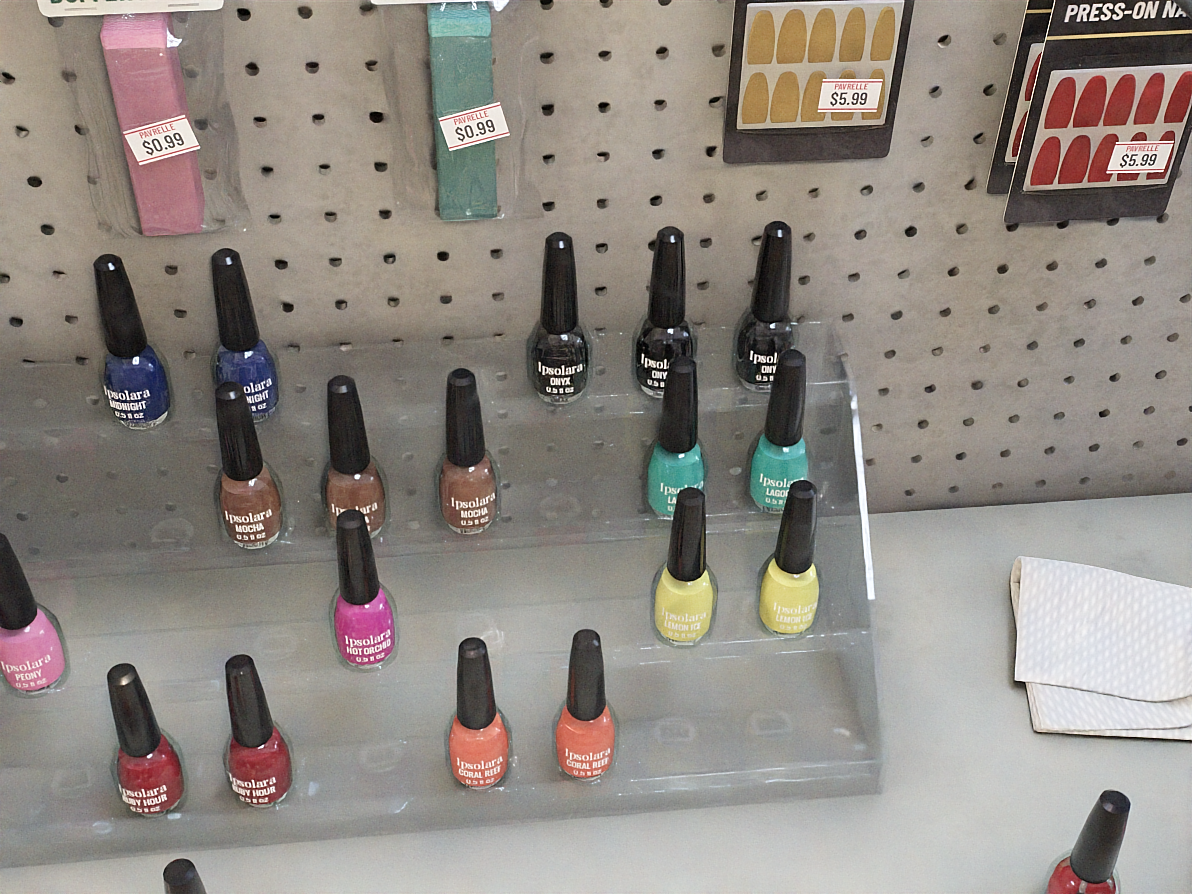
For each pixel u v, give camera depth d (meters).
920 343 0.822
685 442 0.728
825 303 0.798
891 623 0.833
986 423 0.865
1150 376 0.855
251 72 0.684
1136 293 0.815
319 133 0.703
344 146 0.709
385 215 0.739
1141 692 0.784
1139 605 0.816
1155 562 0.869
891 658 0.815
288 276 0.752
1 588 0.683
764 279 0.729
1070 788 0.756
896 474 0.884
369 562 0.701
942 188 0.759
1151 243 0.795
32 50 0.664
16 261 0.731
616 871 0.718
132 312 0.705
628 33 0.687
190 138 0.644
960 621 0.835
